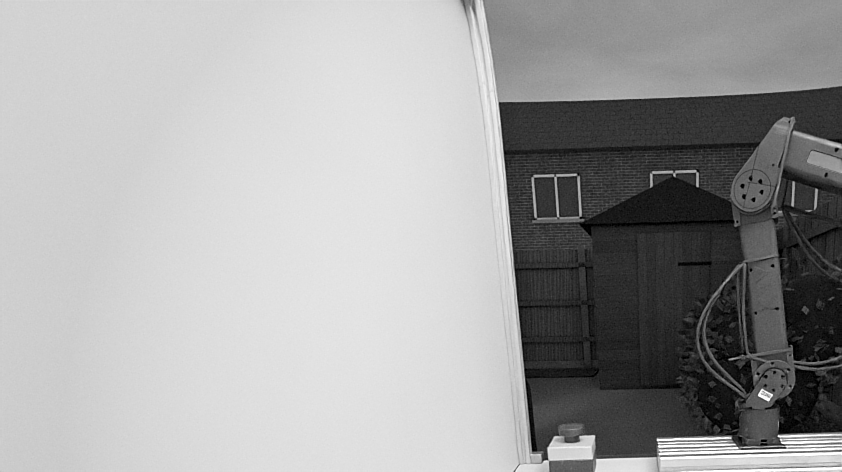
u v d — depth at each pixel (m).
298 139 0.324
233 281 0.264
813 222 4.582
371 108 0.411
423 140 0.502
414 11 0.524
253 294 0.274
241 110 0.291
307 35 0.357
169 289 0.237
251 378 0.269
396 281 0.432
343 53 0.390
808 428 3.525
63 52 0.237
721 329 3.429
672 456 0.743
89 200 0.224
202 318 0.247
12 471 0.199
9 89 0.221
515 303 0.783
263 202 0.289
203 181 0.261
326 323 0.332
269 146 0.302
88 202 0.224
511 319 0.791
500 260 0.763
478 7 0.682
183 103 0.265
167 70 0.265
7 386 0.199
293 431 0.297
